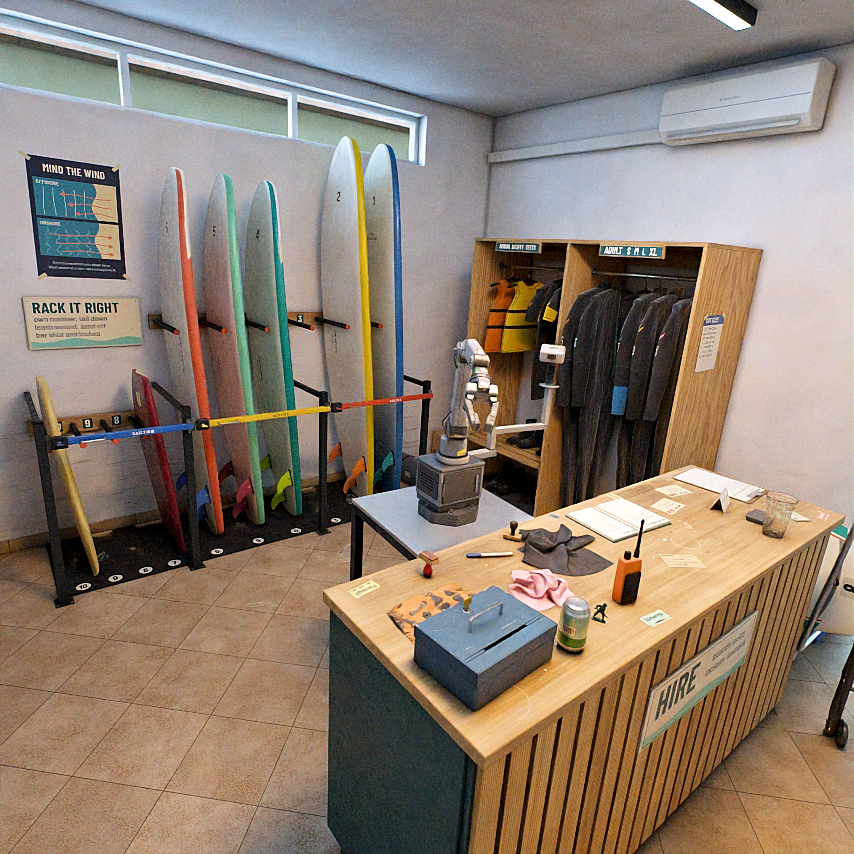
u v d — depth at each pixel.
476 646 1.150
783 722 2.336
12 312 2.934
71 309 3.077
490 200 4.646
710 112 3.025
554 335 3.699
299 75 3.495
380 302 3.762
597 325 3.381
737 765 2.118
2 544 3.180
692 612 1.471
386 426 4.064
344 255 3.531
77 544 3.323
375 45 3.090
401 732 1.255
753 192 3.088
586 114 3.838
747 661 1.940
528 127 4.240
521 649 1.160
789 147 2.927
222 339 3.264
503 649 1.146
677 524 1.978
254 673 2.421
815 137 2.833
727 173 3.181
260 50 3.285
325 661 2.518
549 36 2.817
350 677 1.427
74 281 3.064
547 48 2.976
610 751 1.410
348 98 3.777
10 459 3.101
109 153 3.007
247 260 3.425
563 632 1.280
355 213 3.374
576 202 3.993
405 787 1.274
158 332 3.392
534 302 3.690
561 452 3.854
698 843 1.819
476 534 1.969
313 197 3.757
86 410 3.266
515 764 1.128
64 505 3.328
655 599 1.519
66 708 2.182
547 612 1.432
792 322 3.022
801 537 1.939
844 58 2.701
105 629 2.633
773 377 3.131
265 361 3.485
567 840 1.392
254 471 3.411
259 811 1.832
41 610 2.737
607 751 1.415
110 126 2.979
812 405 2.999
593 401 3.570
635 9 2.465
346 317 3.659
